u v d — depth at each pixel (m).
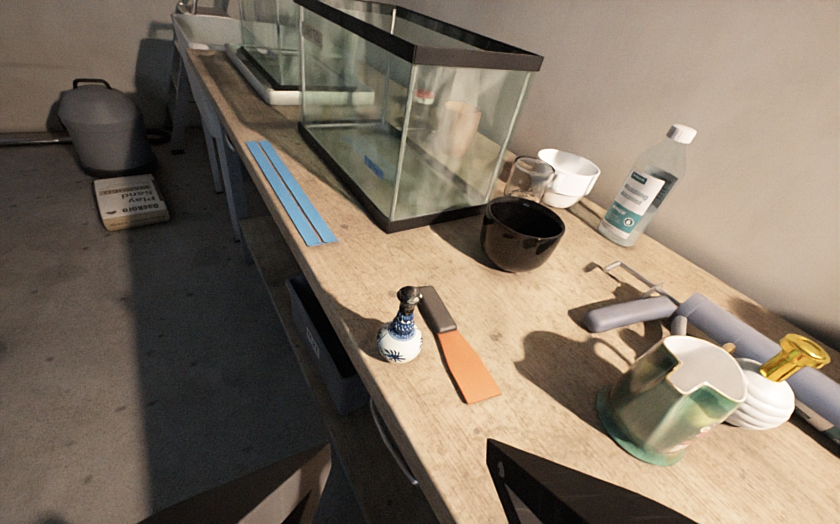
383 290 0.455
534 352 0.418
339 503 1.011
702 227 0.633
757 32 0.522
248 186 2.200
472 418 0.342
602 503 0.076
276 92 0.875
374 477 0.852
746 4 0.525
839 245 0.503
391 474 0.863
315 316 1.190
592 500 0.078
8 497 0.903
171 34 2.329
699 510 0.311
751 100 0.544
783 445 0.377
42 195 1.815
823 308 0.531
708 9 0.560
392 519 0.793
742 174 0.572
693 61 0.590
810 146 0.504
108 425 1.065
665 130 0.646
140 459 1.013
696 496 0.320
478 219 0.632
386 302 0.440
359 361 0.384
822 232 0.514
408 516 0.803
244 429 1.120
